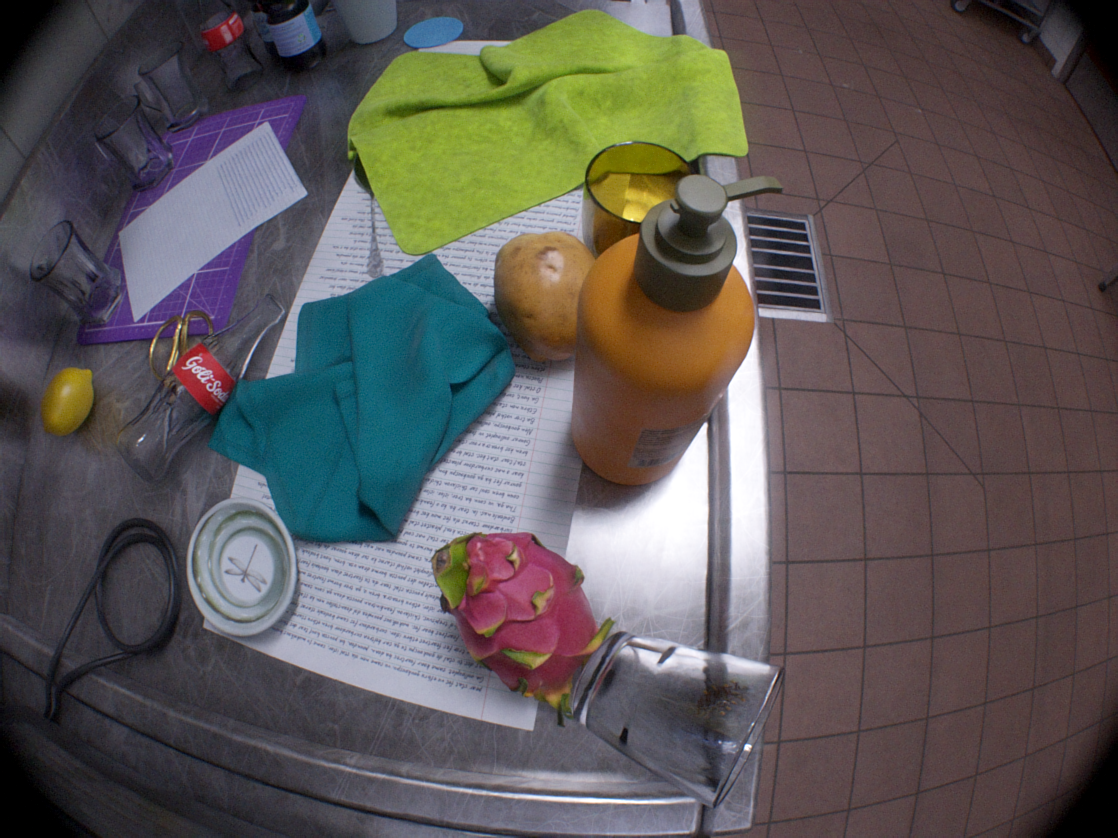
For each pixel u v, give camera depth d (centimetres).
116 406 42.4
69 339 45.3
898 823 95.0
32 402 42.0
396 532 36.8
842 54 182.2
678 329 23.2
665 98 49.8
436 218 46.8
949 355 136.1
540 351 39.2
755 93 170.8
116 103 47.4
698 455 39.6
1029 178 162.3
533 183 47.8
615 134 49.7
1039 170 164.6
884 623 113.8
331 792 29.4
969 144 166.6
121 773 26.9
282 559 36.7
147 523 38.0
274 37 50.9
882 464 126.8
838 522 122.7
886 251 147.8
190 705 33.1
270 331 44.1
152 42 50.0
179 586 36.5
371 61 56.1
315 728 33.5
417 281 44.5
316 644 35.6
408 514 38.7
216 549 36.9
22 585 36.2
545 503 38.8
